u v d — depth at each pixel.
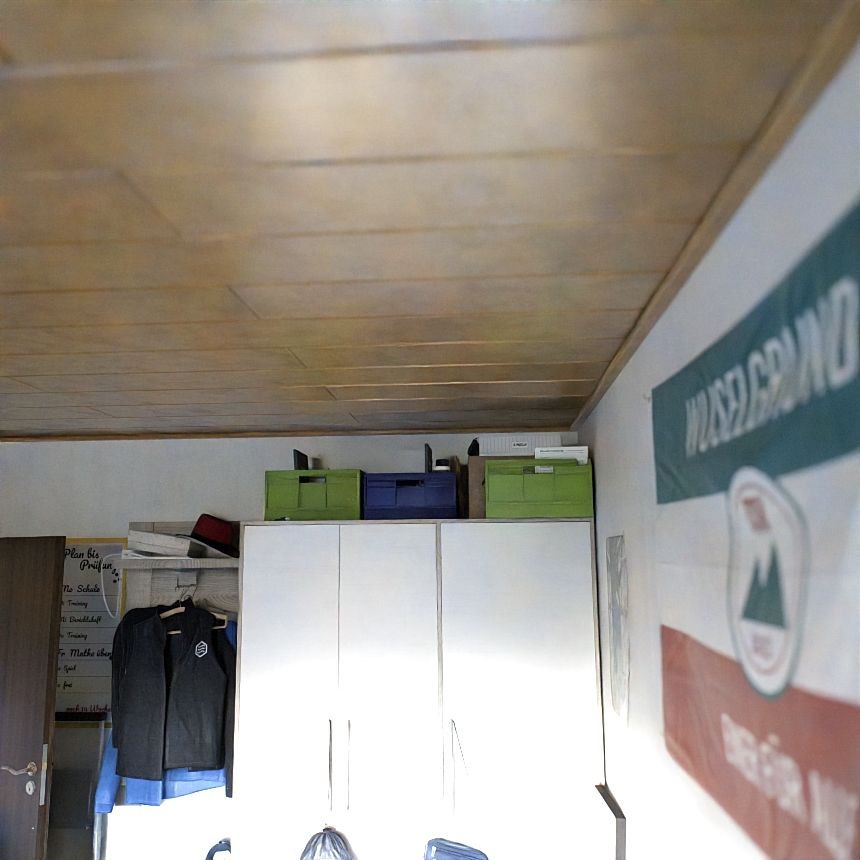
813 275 1.060
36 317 2.060
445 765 3.178
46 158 1.243
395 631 3.273
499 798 3.145
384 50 0.990
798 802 1.167
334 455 3.960
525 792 3.142
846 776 1.014
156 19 0.925
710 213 1.431
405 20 0.930
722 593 1.495
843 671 0.999
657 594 2.050
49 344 2.319
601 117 1.141
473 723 3.196
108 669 3.873
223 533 3.693
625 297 1.941
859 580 0.941
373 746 3.209
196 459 4.007
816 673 1.061
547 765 3.151
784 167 1.186
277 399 3.156
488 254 1.656
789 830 1.205
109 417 3.525
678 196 1.395
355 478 3.578
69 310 2.004
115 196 1.376
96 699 3.855
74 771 3.730
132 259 1.666
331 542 3.349
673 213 1.464
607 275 1.787
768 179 1.252
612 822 2.728
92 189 1.349
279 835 3.182
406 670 3.246
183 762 3.465
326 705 3.247
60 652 3.903
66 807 3.689
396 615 3.283
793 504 1.157
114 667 3.641
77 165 1.266
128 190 1.354
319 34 0.954
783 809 1.226
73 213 1.442
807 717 1.102
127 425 3.741
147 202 1.410
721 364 1.477
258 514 3.941
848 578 0.961
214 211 1.439
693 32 0.962
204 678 3.531
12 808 3.334
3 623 3.523
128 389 2.945
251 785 3.219
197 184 1.334
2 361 2.513
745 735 1.374
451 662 3.239
